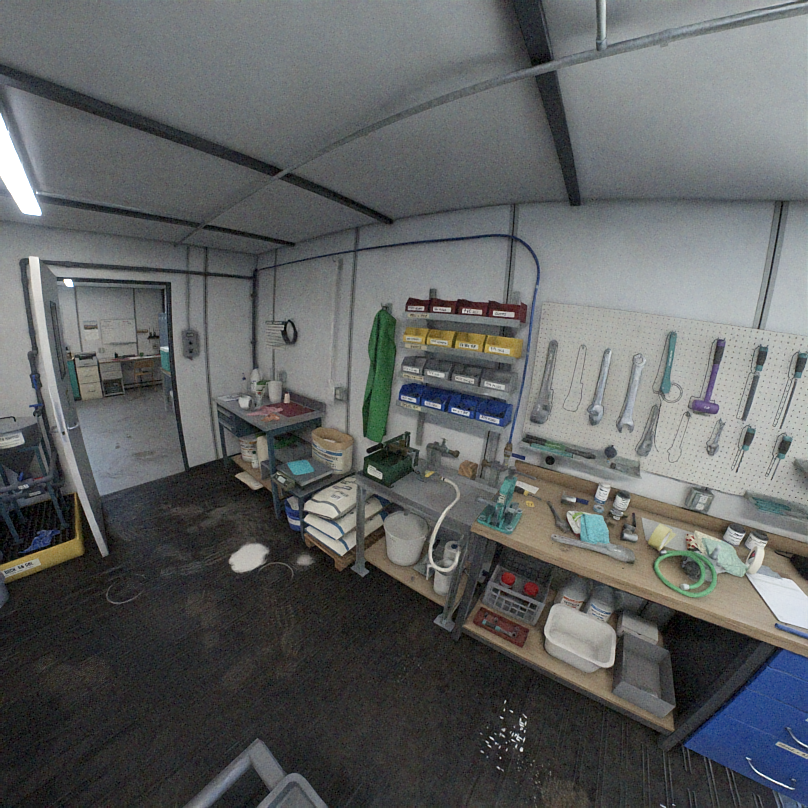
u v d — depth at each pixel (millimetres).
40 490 1484
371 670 1234
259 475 2791
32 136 663
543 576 1671
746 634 604
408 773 810
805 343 766
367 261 2084
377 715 1022
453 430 1909
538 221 1359
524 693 1119
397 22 460
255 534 2137
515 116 735
